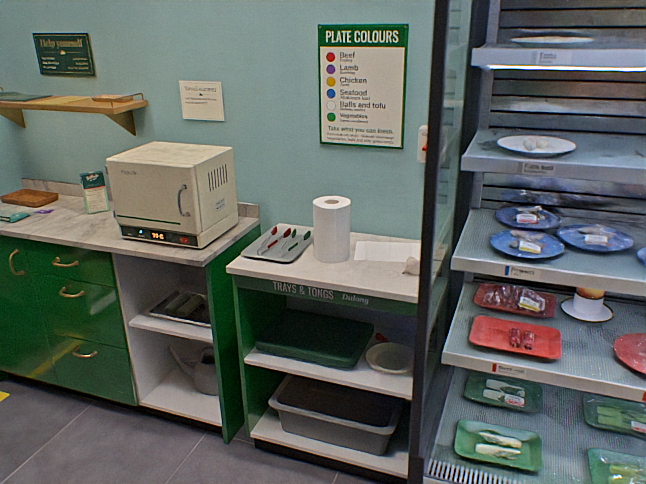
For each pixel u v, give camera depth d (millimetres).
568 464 1577
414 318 2209
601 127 1612
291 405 2309
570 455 1608
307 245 2069
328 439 2141
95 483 2133
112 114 2241
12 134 2652
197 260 1943
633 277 1347
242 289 1996
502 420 1747
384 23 1862
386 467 2039
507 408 1799
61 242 2151
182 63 2188
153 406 2386
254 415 2233
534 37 1588
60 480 2149
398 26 1839
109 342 2303
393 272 1847
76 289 2254
